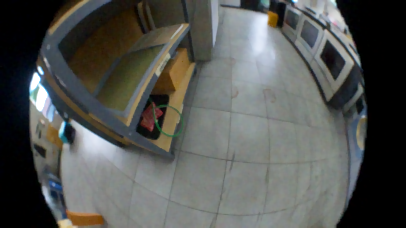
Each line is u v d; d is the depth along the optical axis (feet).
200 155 2.115
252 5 8.319
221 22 5.739
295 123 2.022
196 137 2.304
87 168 2.101
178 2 1.859
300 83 2.606
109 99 1.074
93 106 0.451
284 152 1.791
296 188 1.288
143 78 1.037
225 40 4.188
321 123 1.719
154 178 1.974
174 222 1.488
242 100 2.576
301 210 0.907
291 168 1.568
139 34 2.081
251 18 6.662
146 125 2.089
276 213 1.192
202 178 1.896
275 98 2.468
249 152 1.984
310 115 1.982
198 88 2.932
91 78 1.100
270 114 2.283
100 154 2.352
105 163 2.195
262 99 2.511
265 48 3.744
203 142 2.233
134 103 0.933
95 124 1.329
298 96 2.372
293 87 2.561
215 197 1.685
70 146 2.777
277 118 2.199
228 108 2.524
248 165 1.867
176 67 2.206
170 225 1.451
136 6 1.420
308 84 2.537
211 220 1.460
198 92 2.865
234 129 2.266
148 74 1.096
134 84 1.082
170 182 1.915
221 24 5.486
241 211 1.451
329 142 1.291
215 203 1.626
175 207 1.655
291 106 2.268
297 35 3.278
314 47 2.027
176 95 2.405
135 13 1.608
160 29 1.990
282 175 1.572
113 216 1.401
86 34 0.453
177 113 2.178
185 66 2.634
